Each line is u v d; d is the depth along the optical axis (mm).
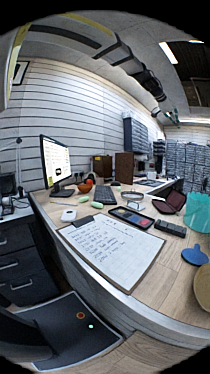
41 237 1041
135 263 222
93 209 546
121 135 1486
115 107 1275
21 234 391
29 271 432
